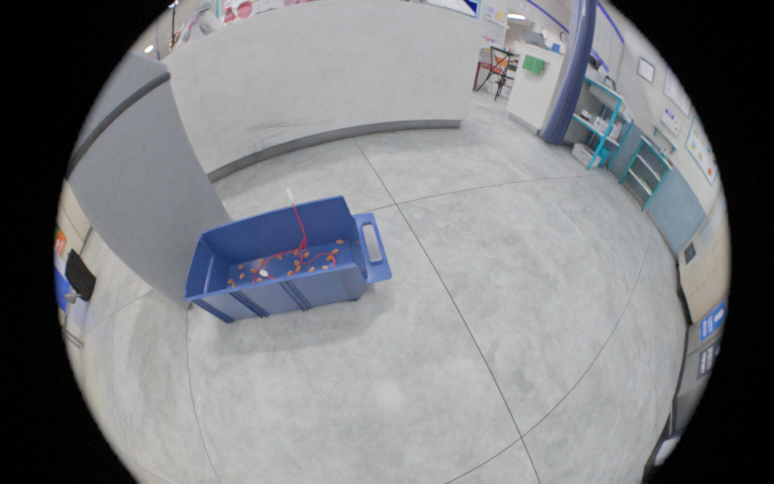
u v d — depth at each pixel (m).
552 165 1.072
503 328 0.481
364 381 0.407
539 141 1.332
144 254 0.262
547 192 0.855
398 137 1.035
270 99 0.653
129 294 0.414
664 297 0.504
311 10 0.355
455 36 0.619
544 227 0.702
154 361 0.317
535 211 0.752
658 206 0.890
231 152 0.755
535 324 0.484
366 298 0.519
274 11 0.286
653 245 0.778
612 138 1.025
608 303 0.512
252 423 0.315
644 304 0.495
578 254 0.636
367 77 0.749
